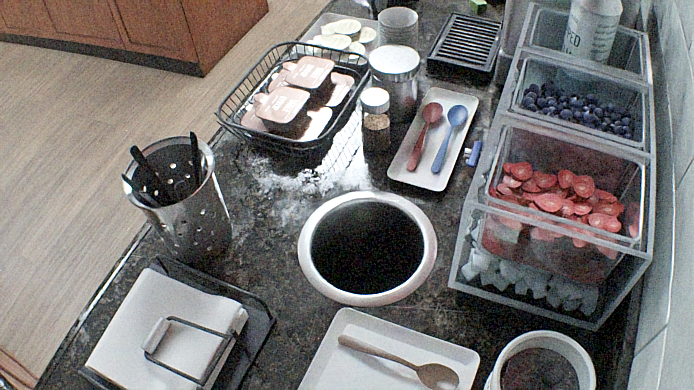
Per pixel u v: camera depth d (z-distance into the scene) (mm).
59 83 2513
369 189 697
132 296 575
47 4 2432
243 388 528
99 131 2204
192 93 2315
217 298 557
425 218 657
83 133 2208
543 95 556
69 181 2012
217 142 778
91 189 1971
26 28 2722
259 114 727
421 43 909
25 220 1887
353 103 803
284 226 667
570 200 474
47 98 2436
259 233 662
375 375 526
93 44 2533
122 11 2230
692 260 340
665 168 488
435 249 626
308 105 771
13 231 1853
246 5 2520
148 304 567
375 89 688
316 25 932
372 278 1005
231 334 543
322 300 594
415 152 718
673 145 473
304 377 520
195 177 608
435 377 514
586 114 518
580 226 403
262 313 581
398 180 686
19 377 925
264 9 2691
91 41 2519
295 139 726
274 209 686
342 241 1379
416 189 691
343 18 944
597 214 456
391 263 1359
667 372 313
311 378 524
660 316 376
